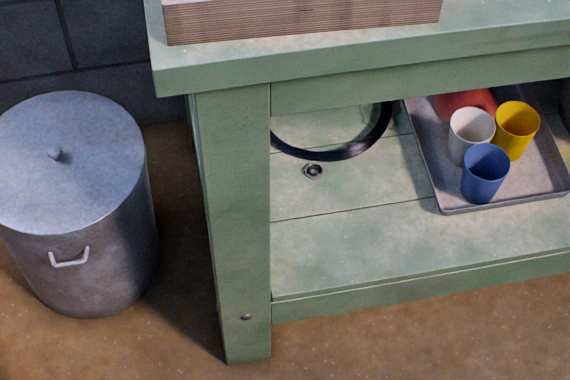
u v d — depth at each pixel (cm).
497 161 137.8
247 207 106.8
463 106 147.2
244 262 118.6
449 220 138.5
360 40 79.3
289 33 79.3
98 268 138.4
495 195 141.2
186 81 79.2
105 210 128.1
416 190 141.8
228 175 100.2
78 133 136.3
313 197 140.8
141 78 166.6
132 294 152.6
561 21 81.7
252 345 143.5
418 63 90.1
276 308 133.9
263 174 101.4
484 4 82.3
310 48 78.7
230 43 78.9
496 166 138.5
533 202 140.6
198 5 74.8
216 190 102.4
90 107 139.3
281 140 145.1
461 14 81.4
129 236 138.0
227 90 87.5
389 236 136.8
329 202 140.3
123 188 130.4
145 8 81.6
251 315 133.4
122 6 149.8
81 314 151.7
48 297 148.3
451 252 135.2
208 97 87.8
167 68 77.3
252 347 144.2
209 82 80.0
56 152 131.3
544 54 92.6
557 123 150.1
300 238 136.4
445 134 148.2
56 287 142.5
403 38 79.8
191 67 77.8
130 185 130.7
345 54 80.2
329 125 149.3
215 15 76.1
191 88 80.2
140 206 137.0
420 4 78.3
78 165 132.8
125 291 149.8
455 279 137.6
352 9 77.7
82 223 126.8
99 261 136.8
